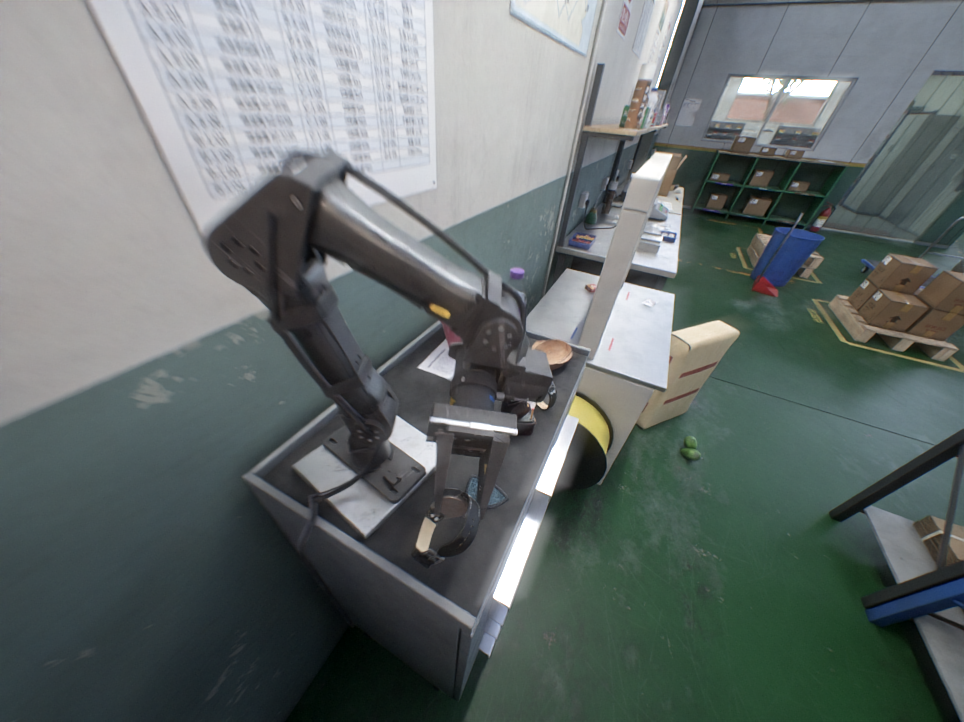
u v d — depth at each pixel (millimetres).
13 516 326
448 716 997
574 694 1054
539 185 1356
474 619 397
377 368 777
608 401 1223
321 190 275
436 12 578
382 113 543
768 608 1280
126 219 324
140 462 405
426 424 649
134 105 304
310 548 606
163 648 524
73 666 419
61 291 303
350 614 931
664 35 2946
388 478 515
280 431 582
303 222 272
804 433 2028
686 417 2064
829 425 2099
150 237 343
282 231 277
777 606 1288
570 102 1350
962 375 2653
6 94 248
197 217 370
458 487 548
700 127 6197
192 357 416
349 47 458
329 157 302
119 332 347
